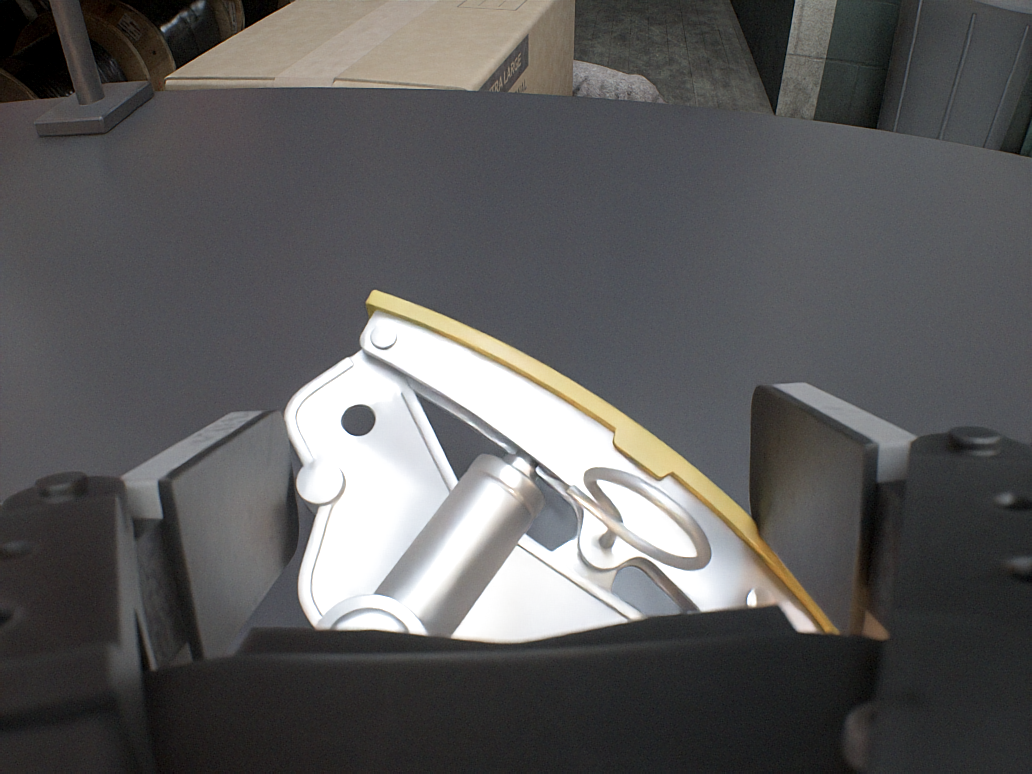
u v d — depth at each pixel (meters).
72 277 0.292
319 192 0.338
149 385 0.242
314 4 1.276
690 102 2.186
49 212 0.337
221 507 0.080
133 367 0.249
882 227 0.315
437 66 0.986
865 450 0.068
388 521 0.106
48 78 1.453
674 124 0.391
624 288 0.279
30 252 0.309
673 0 3.108
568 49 1.464
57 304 0.278
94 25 1.597
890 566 0.065
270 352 0.254
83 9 1.681
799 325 0.263
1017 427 0.223
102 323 0.268
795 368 0.246
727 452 0.218
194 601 0.071
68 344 0.259
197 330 0.263
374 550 0.104
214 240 0.309
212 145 0.383
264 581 0.092
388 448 0.111
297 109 0.415
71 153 0.390
